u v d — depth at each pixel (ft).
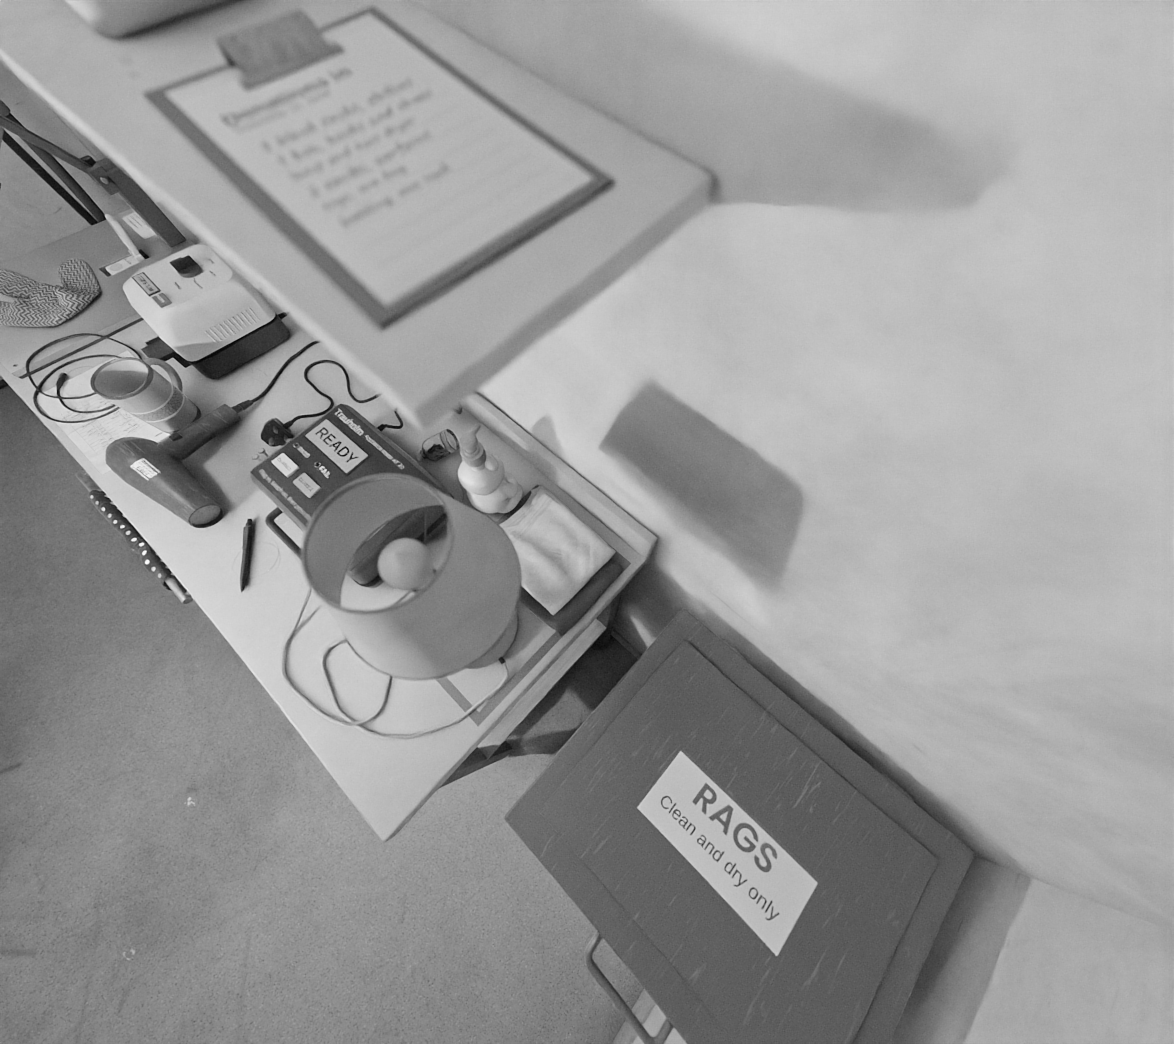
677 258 1.088
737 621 2.406
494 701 2.253
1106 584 0.944
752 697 2.326
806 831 2.091
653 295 1.221
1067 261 0.667
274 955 4.253
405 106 0.939
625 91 0.916
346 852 4.525
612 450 2.034
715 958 1.926
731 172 0.876
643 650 4.749
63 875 4.531
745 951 1.934
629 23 0.839
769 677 2.662
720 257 1.008
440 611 1.307
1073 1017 1.728
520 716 3.703
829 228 0.826
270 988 4.173
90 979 4.244
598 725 2.283
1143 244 0.618
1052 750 1.410
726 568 2.060
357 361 0.713
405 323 0.742
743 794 2.148
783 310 0.991
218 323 2.818
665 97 0.872
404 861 4.488
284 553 2.570
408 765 2.148
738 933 1.955
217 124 0.909
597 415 1.904
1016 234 0.680
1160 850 1.418
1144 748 1.182
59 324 3.141
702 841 2.077
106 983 4.230
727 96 0.803
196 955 4.274
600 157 0.904
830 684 2.147
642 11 0.814
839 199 0.788
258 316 2.936
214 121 0.912
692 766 2.194
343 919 4.331
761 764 2.196
